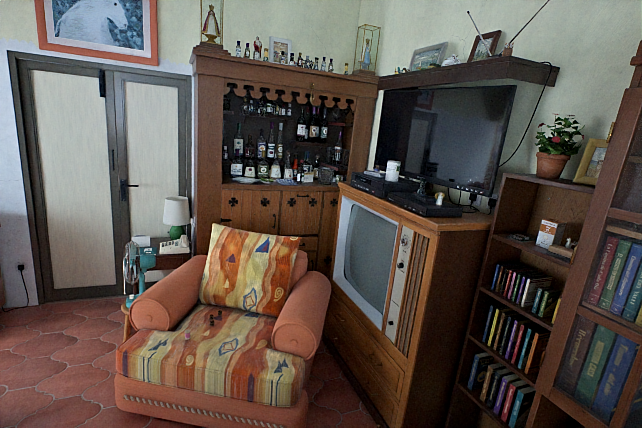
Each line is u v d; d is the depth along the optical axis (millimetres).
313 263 3004
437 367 1737
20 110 2419
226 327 1962
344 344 2328
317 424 1937
